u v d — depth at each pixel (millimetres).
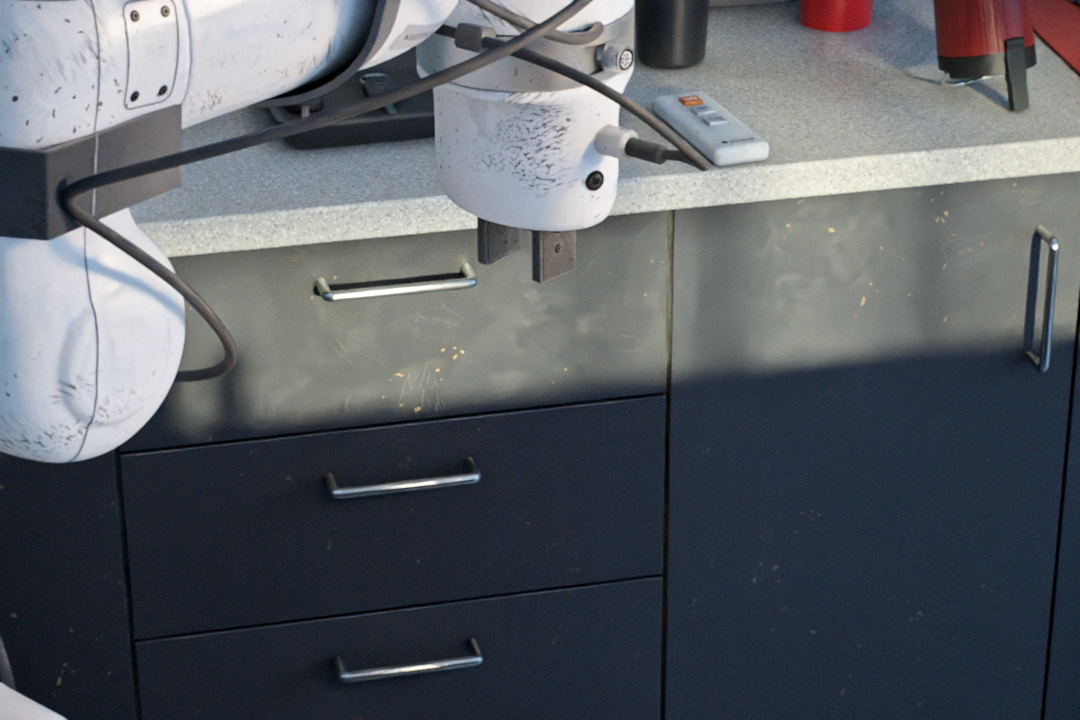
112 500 2300
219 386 2279
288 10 780
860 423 2449
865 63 2531
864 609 2538
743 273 2353
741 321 2374
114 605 2344
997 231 2397
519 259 2296
